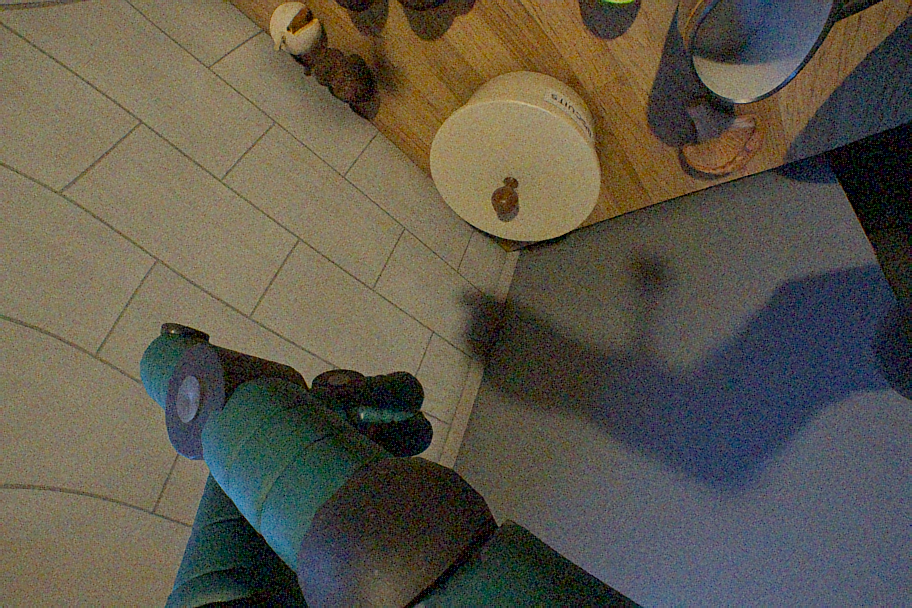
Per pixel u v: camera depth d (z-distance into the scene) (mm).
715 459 235
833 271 225
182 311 267
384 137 445
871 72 205
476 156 329
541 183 333
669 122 309
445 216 501
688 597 189
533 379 424
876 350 136
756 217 308
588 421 340
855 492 158
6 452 173
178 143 273
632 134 338
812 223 256
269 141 338
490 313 547
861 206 806
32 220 193
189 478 247
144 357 52
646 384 317
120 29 240
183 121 276
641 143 343
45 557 181
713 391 265
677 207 398
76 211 211
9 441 174
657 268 377
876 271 202
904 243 699
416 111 401
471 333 502
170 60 266
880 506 151
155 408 239
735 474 217
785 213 283
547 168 315
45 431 184
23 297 186
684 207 390
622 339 364
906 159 827
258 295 316
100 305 219
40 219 196
